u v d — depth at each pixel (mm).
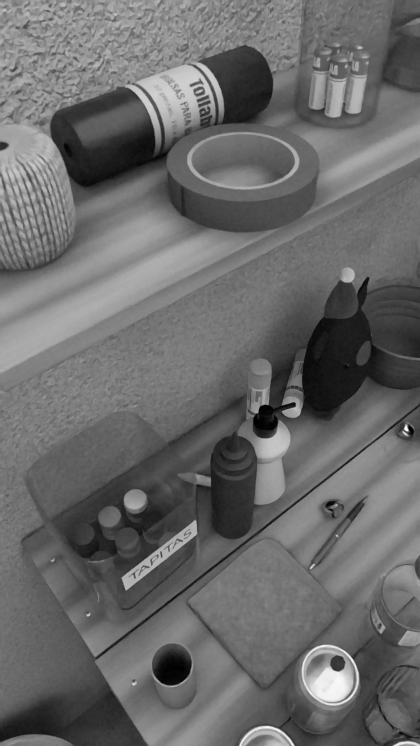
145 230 418
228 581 741
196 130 474
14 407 643
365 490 834
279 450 730
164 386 804
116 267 391
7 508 742
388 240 968
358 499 825
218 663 686
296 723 631
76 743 1362
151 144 452
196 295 731
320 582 748
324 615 711
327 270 899
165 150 470
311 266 863
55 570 761
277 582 739
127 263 394
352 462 865
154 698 662
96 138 421
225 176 464
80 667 1220
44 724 1286
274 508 817
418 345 1014
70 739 1368
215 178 462
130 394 765
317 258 860
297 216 423
